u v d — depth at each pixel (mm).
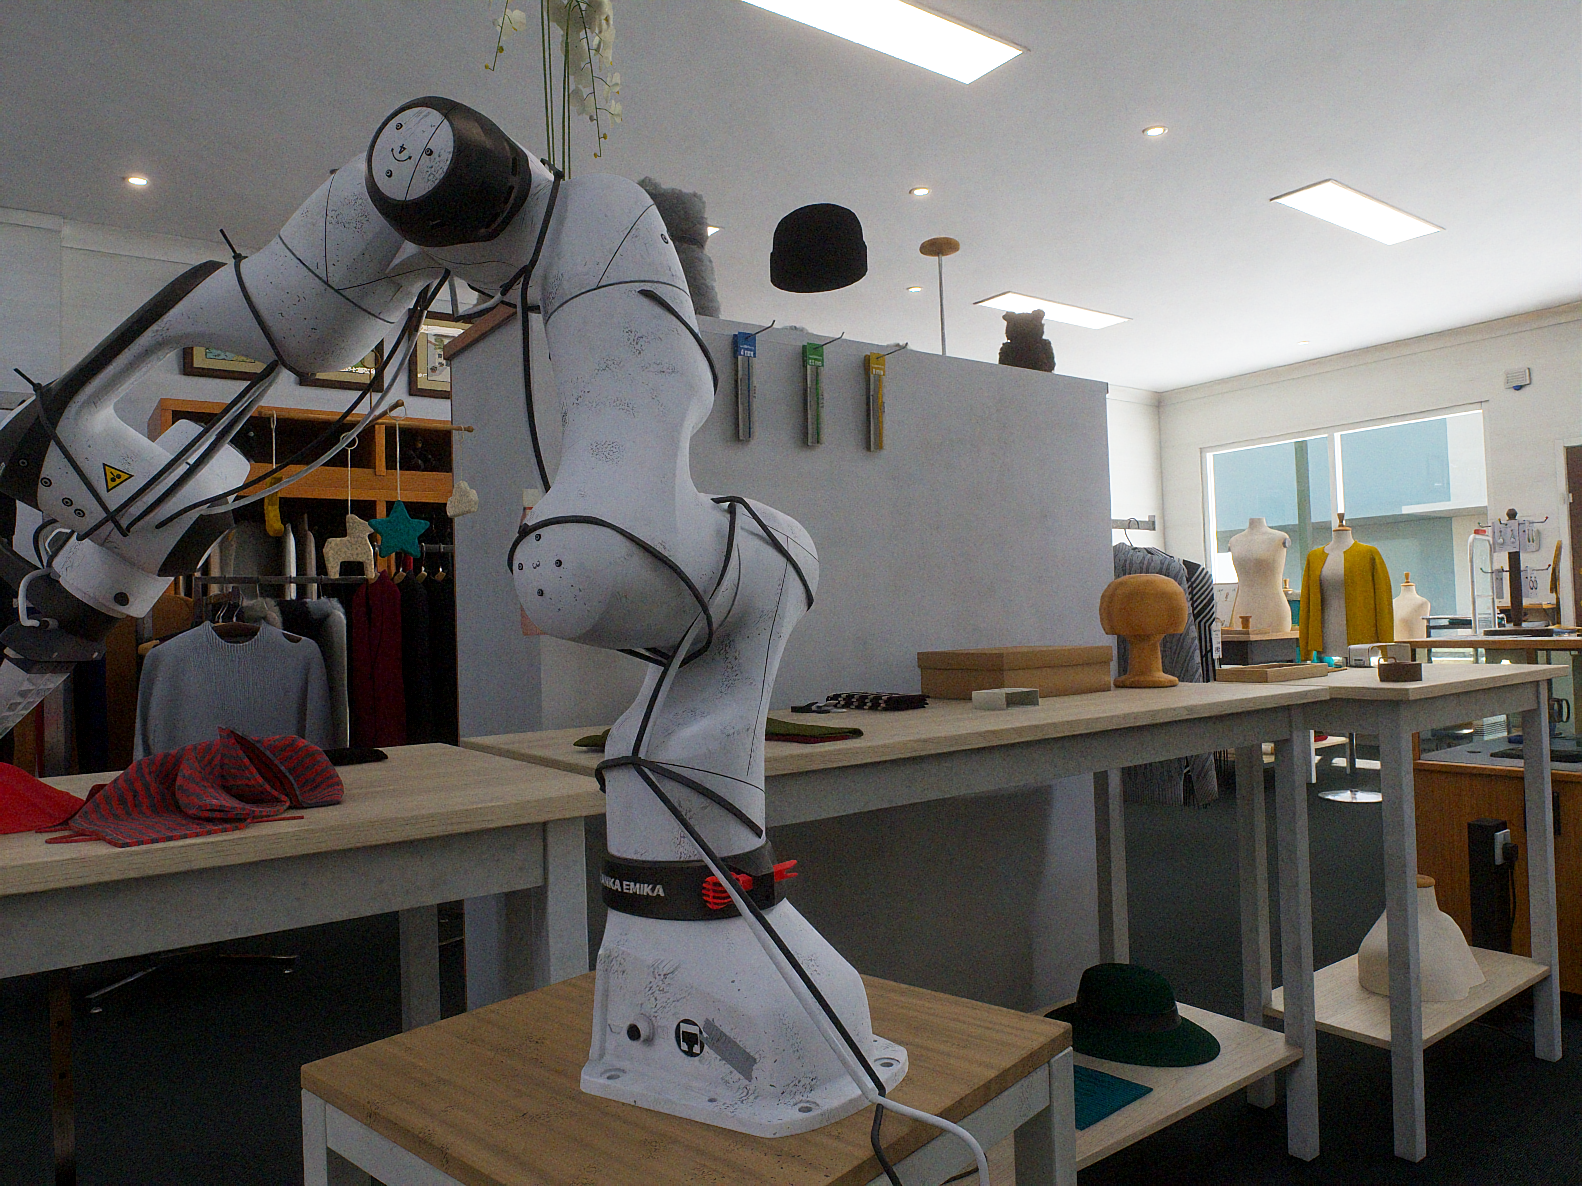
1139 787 2664
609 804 730
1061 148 4605
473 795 1053
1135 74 3977
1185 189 5095
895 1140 605
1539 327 7466
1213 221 5531
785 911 719
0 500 1322
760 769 742
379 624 3322
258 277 832
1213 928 3536
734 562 723
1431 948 2278
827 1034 640
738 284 6340
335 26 3478
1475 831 2653
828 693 2123
